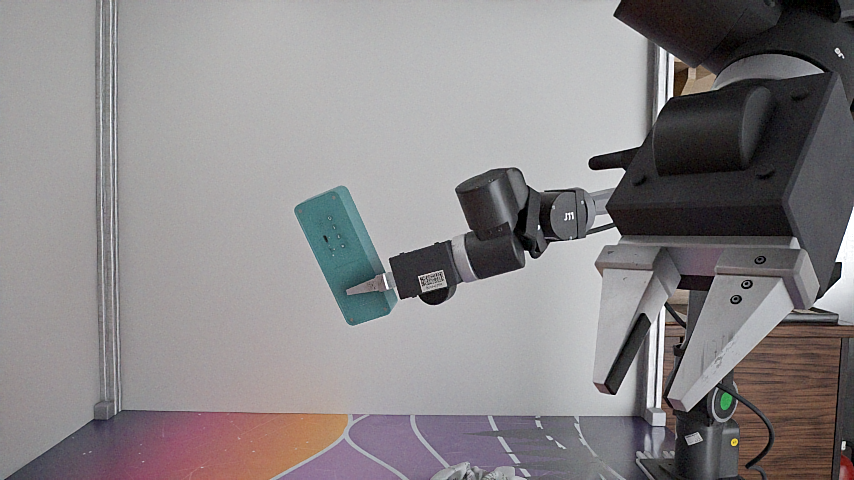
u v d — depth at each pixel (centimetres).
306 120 124.1
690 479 91.7
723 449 92.0
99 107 120.2
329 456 106.3
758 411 87.0
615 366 22.2
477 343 127.4
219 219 124.9
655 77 123.7
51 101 105.4
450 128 124.7
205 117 123.7
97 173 121.0
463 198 69.3
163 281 125.5
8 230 94.6
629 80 124.8
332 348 126.9
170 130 123.7
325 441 113.0
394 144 124.7
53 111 106.1
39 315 103.0
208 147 124.1
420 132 124.7
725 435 92.0
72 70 111.7
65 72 109.4
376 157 124.8
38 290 102.7
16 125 96.0
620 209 25.0
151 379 126.6
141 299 125.6
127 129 123.5
